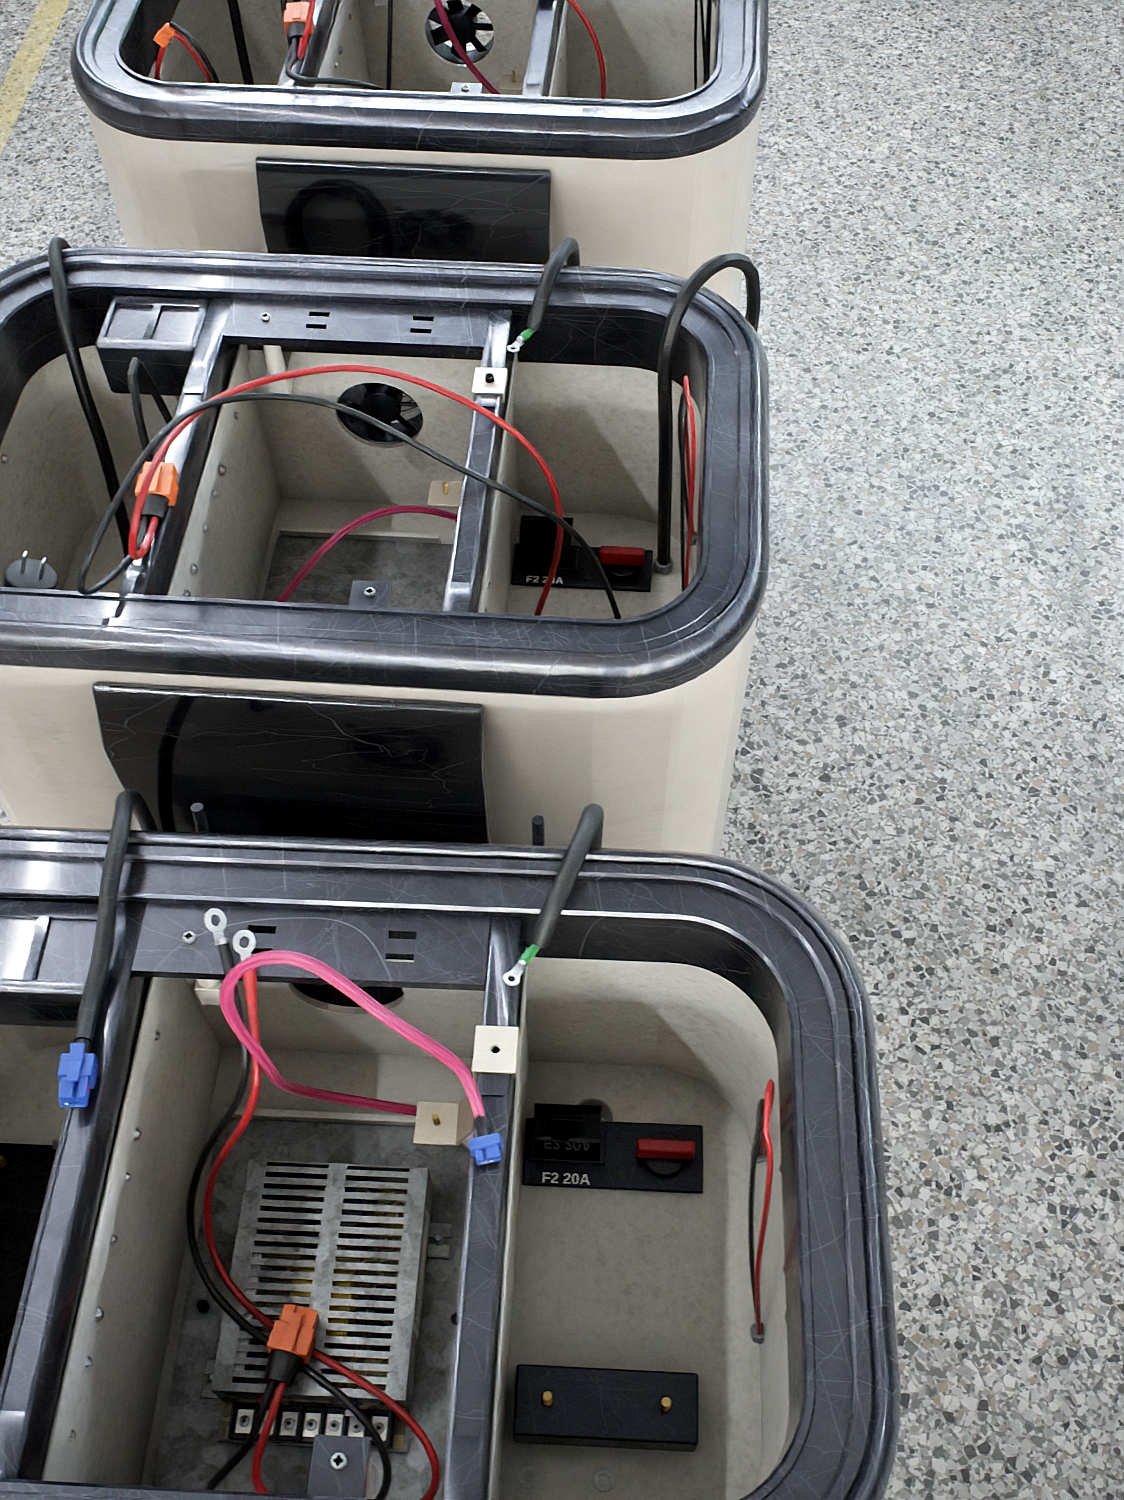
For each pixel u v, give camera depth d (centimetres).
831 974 80.4
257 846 85.2
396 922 83.7
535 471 127.3
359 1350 87.5
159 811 106.1
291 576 126.0
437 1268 94.0
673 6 149.7
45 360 116.9
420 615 95.2
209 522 111.7
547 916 82.3
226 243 136.9
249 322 112.0
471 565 98.5
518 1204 96.2
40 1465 71.1
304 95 127.3
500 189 128.0
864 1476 66.5
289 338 111.0
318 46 135.7
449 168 127.5
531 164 127.2
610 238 132.8
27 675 97.5
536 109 124.8
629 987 91.9
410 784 100.3
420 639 93.5
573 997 93.6
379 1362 90.2
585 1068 102.5
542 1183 97.7
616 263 135.0
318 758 98.7
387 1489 79.9
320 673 94.4
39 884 84.4
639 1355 92.1
